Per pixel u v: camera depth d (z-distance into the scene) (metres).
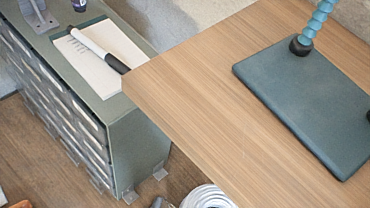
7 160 0.717
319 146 0.249
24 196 0.683
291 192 0.236
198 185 0.768
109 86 0.456
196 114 0.258
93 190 0.716
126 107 0.452
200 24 0.537
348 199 0.242
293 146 0.258
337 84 0.289
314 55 0.305
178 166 0.784
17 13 0.508
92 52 0.484
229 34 0.315
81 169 0.736
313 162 0.254
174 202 0.735
